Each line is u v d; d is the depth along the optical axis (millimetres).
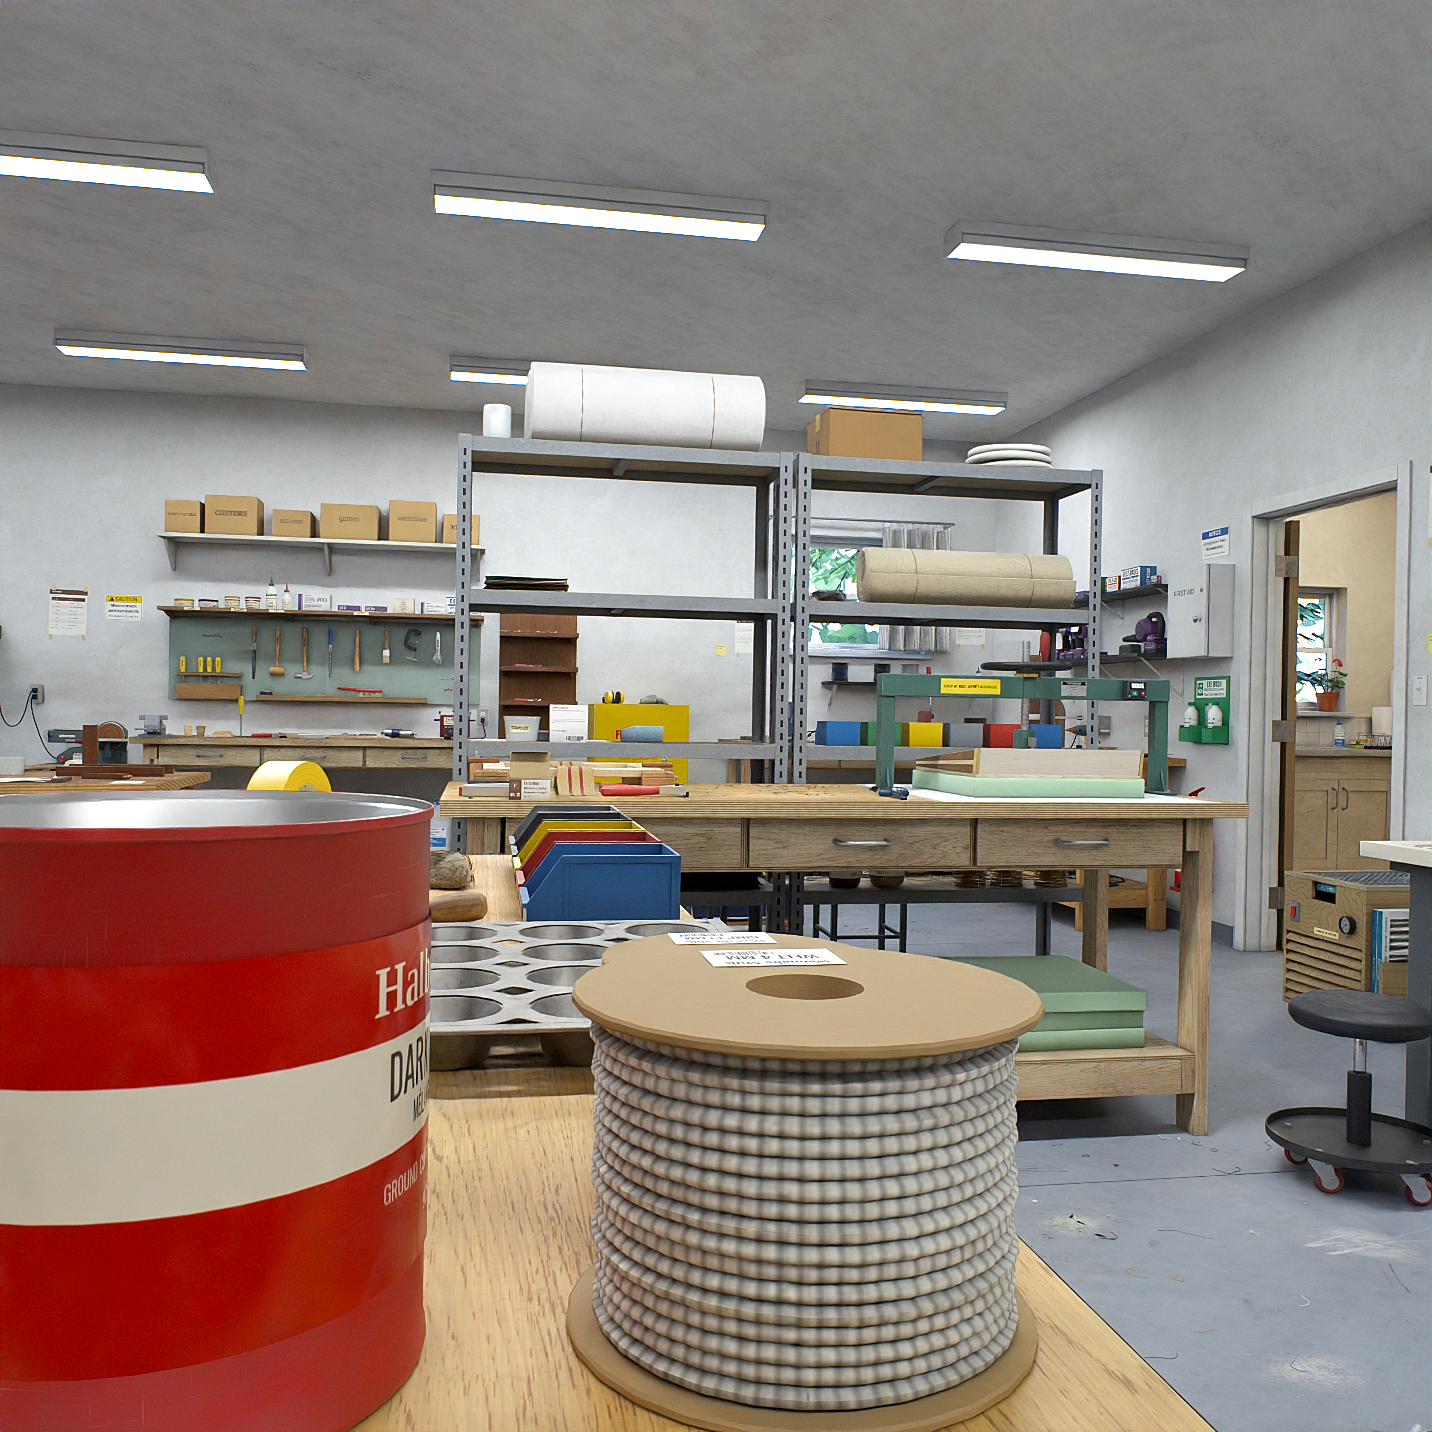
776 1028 365
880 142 4243
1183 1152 3108
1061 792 3251
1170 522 6564
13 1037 309
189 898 317
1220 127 4095
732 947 491
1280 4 3390
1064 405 7738
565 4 3448
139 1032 312
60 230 5158
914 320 6135
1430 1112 3113
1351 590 8558
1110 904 6413
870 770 8673
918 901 3849
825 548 8729
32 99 4043
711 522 8452
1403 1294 2352
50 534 7698
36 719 7694
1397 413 4938
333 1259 343
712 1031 360
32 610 7684
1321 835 7882
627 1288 382
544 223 4997
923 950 5756
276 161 4471
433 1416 358
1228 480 6057
